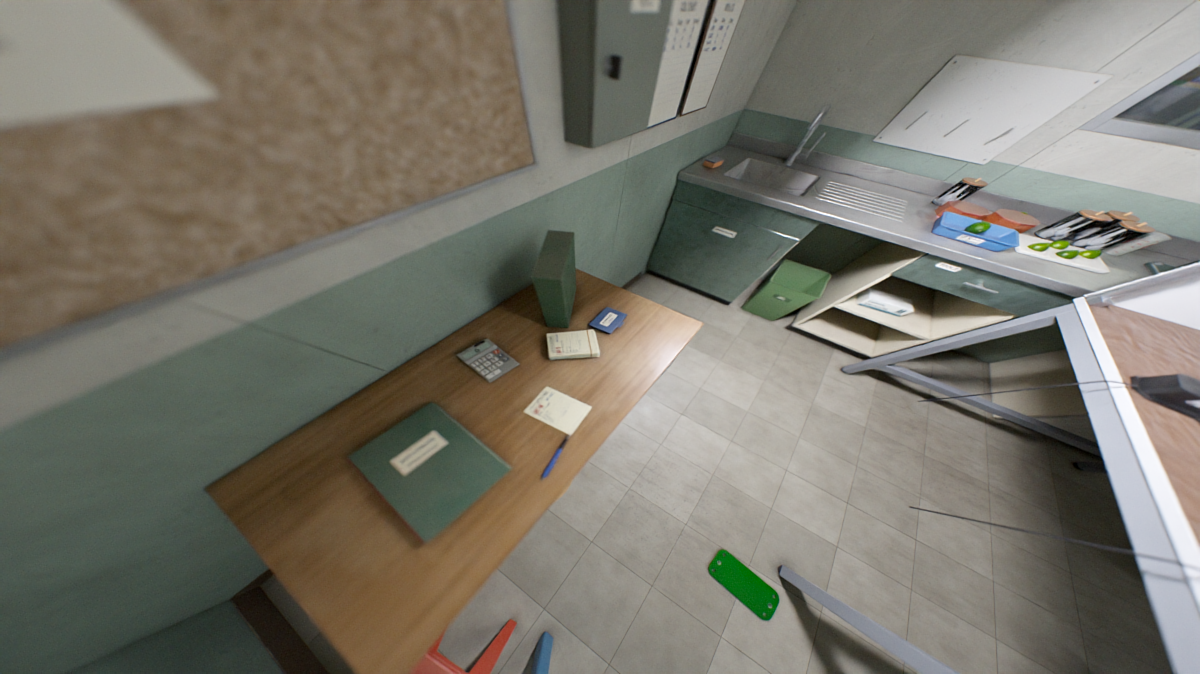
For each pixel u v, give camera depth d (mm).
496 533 512
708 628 933
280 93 284
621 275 1650
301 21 265
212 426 468
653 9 477
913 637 949
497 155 511
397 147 389
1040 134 960
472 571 478
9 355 266
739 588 993
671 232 1560
